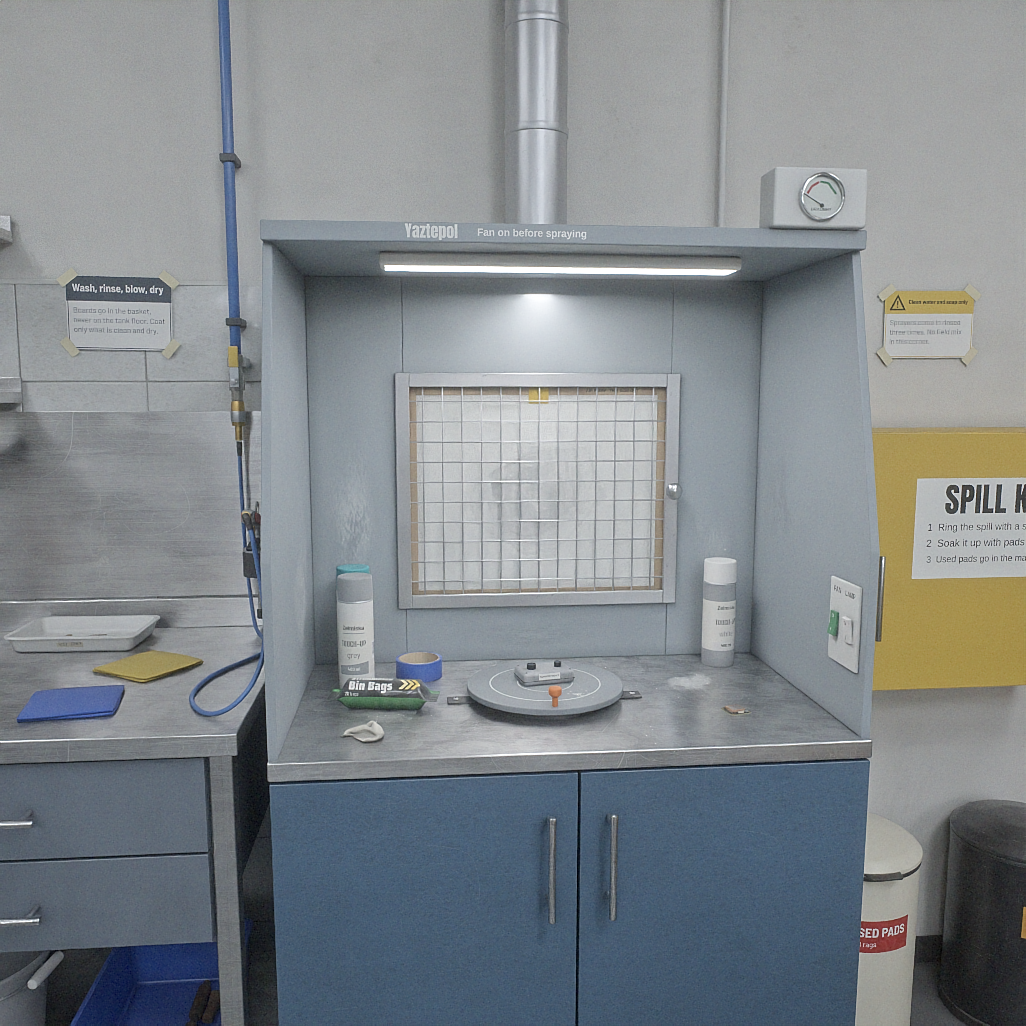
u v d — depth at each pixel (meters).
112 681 1.570
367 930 1.391
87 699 1.451
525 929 1.416
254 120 1.845
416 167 1.887
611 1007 1.447
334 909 1.382
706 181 1.947
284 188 1.867
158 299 1.866
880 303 2.018
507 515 1.846
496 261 1.468
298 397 1.638
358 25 1.841
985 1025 1.974
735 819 1.426
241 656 1.723
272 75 1.837
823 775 1.431
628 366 1.822
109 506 1.906
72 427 1.878
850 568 1.470
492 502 1.840
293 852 1.364
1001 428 1.989
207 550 1.937
